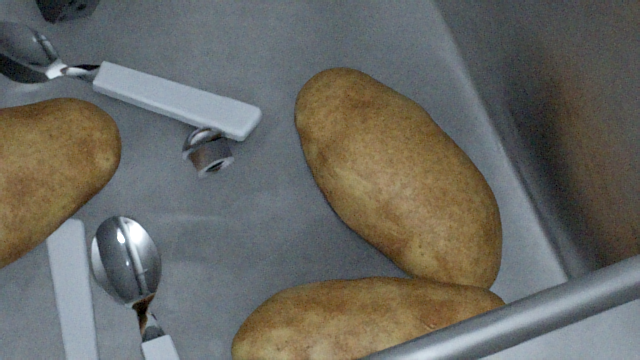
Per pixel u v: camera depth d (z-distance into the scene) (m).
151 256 0.813
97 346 0.788
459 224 0.780
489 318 0.531
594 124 0.733
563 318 0.535
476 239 0.783
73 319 0.792
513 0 0.778
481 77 0.857
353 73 0.812
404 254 0.786
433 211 0.778
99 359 0.796
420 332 0.750
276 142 0.848
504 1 0.789
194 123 0.838
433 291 0.765
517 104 0.819
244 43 0.870
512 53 0.802
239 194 0.835
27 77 0.850
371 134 0.783
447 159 0.791
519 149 0.837
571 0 0.712
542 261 0.830
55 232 0.812
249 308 0.811
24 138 0.776
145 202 0.831
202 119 0.835
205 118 0.835
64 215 0.787
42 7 0.858
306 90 0.808
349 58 0.870
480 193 0.792
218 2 0.879
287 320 0.754
